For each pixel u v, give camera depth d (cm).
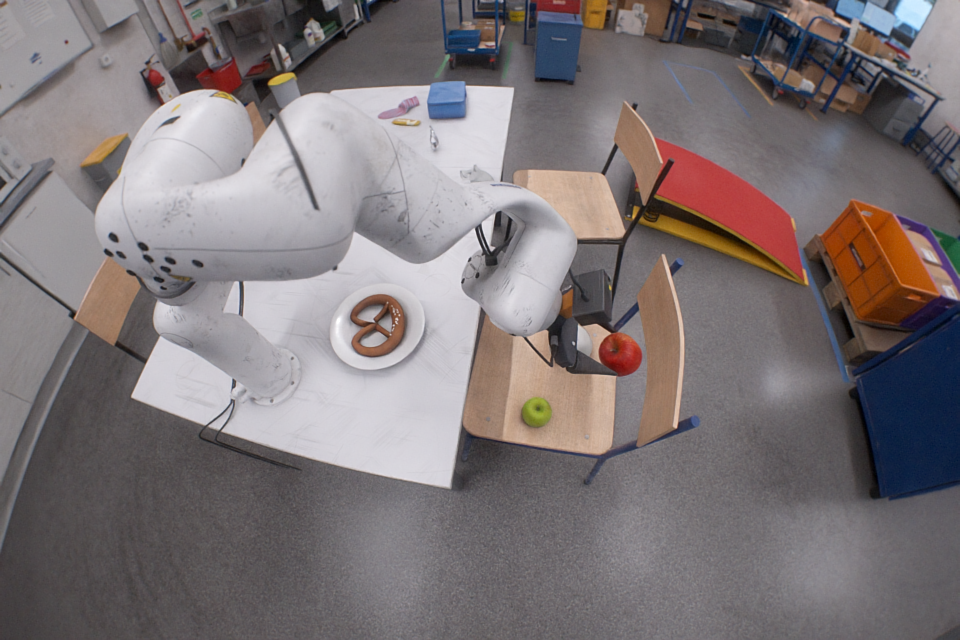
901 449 86.9
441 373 66.1
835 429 116.8
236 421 61.8
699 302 156.7
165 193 16.1
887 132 268.2
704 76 306.9
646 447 124.0
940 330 76.5
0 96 99.9
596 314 43.9
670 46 356.9
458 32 286.9
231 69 257.3
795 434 118.9
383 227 26.3
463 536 111.8
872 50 208.8
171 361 69.3
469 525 113.7
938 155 224.0
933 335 79.7
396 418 61.8
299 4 297.5
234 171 23.8
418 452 58.5
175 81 234.2
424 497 119.4
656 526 108.3
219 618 92.8
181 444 129.4
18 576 84.1
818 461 111.1
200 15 233.3
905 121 245.4
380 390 64.8
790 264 157.9
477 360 98.0
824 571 87.4
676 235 179.2
